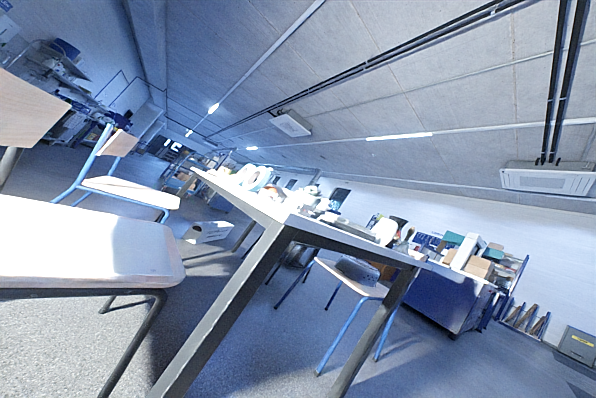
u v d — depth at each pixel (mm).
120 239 468
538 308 3794
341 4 2054
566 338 3264
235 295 310
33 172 1709
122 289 337
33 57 2706
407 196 6913
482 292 1937
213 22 3004
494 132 2918
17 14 2185
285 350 833
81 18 2914
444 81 2407
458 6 1702
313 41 2627
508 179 3530
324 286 1822
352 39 2382
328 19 2261
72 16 2767
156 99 7888
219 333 313
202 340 300
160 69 4933
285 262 1947
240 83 4486
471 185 4865
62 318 596
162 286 374
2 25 2003
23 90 342
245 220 3661
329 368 833
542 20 1583
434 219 5913
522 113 2443
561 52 1729
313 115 4588
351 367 687
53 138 3146
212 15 2878
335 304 1517
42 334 533
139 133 8889
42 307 604
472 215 5338
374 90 3054
